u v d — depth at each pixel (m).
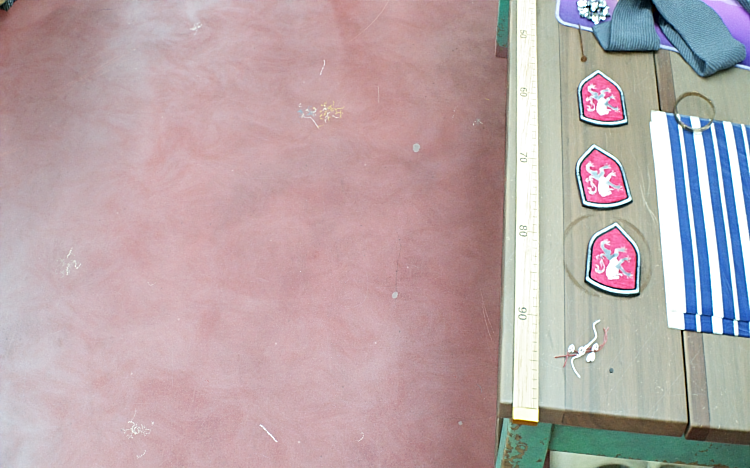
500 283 1.950
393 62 2.339
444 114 2.232
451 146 2.173
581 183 1.080
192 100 2.288
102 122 2.258
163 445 1.760
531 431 0.993
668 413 0.911
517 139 1.116
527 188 1.072
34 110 2.294
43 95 2.323
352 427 1.773
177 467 1.734
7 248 2.044
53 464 1.739
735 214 1.047
